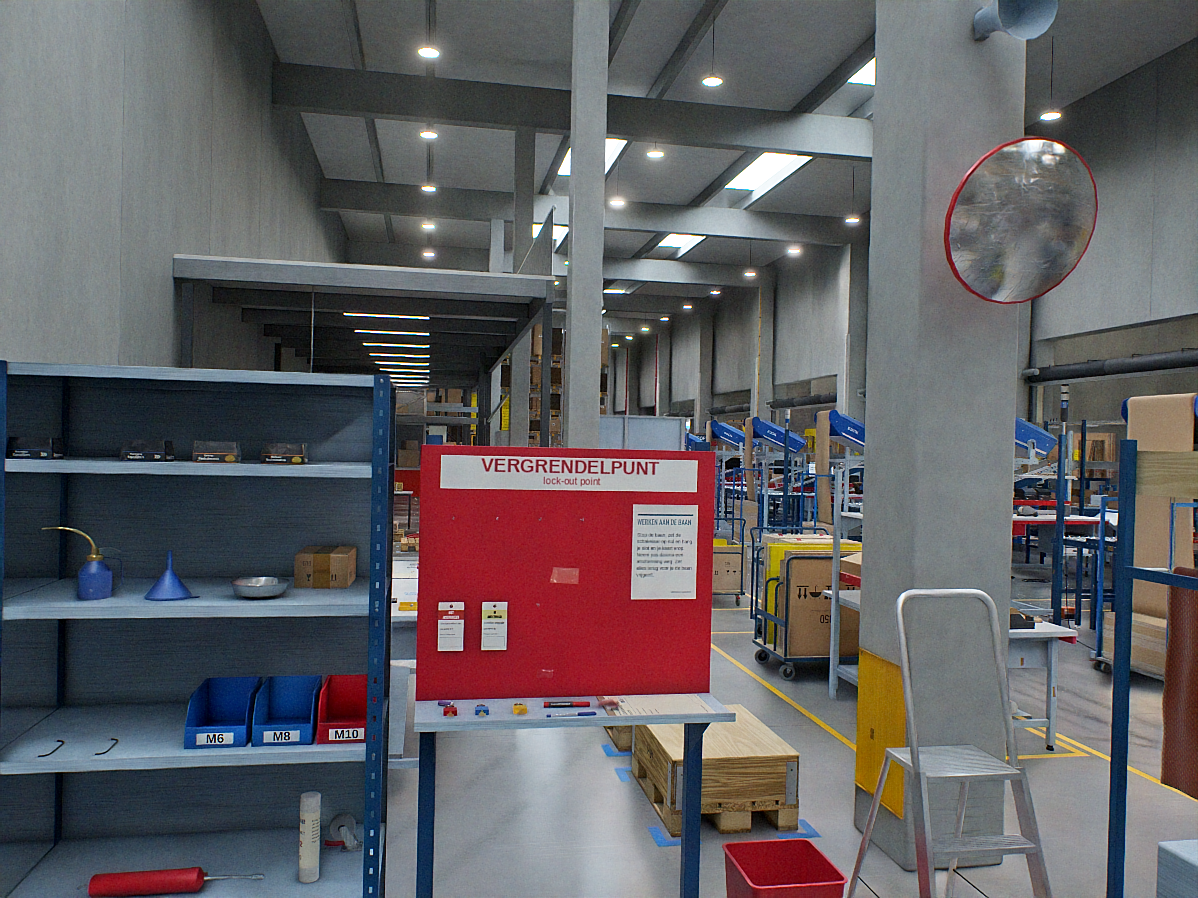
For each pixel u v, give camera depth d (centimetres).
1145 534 711.7
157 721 253.6
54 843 263.8
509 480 273.3
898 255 386.0
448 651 270.7
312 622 279.5
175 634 272.3
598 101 1294.3
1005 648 377.4
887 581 389.1
